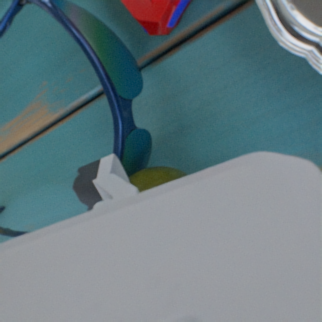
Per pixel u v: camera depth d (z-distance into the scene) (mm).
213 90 183
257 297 50
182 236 67
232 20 170
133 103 207
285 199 64
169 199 78
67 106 230
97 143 226
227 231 63
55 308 64
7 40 240
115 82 169
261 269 54
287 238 57
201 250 62
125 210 80
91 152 230
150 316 55
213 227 65
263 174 73
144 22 170
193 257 61
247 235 61
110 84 164
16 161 265
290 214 61
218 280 55
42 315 63
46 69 231
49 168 251
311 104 163
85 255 73
